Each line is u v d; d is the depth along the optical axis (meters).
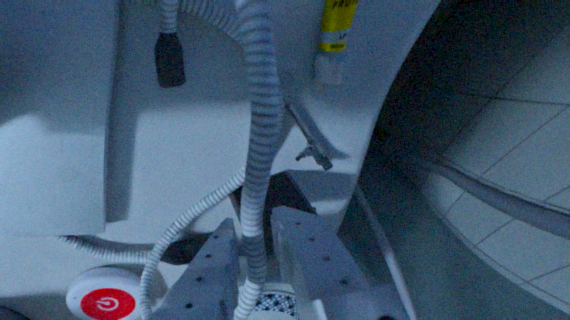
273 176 0.164
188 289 0.082
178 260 0.193
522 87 0.611
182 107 0.128
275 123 0.061
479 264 0.687
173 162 0.153
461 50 0.702
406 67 0.801
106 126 0.120
